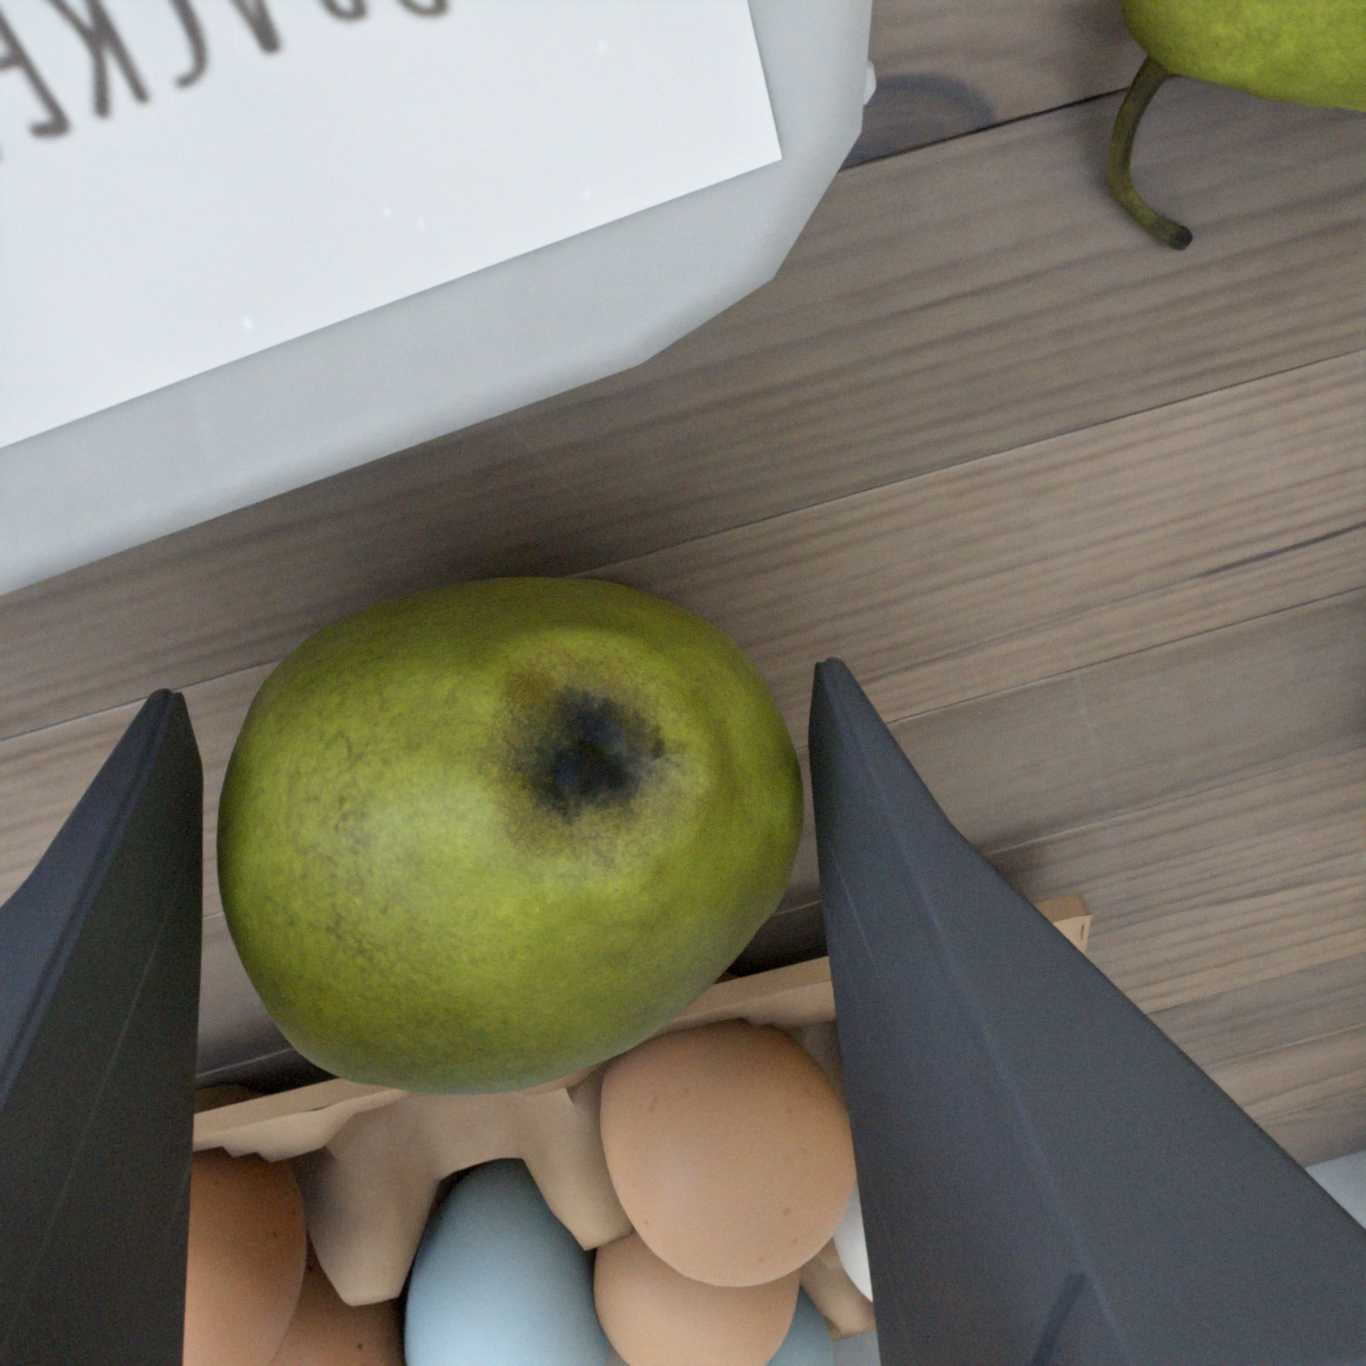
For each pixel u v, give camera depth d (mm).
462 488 155
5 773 174
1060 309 153
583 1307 251
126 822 113
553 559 166
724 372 151
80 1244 101
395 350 60
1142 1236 82
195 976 130
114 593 156
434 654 119
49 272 54
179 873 126
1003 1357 94
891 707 200
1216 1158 87
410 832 111
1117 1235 82
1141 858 246
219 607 161
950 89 132
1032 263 148
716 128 55
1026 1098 91
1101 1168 86
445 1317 245
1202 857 250
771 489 164
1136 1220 83
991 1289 96
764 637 183
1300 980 298
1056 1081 92
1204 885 258
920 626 188
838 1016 136
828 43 54
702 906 122
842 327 149
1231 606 198
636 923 117
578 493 159
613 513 162
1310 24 102
